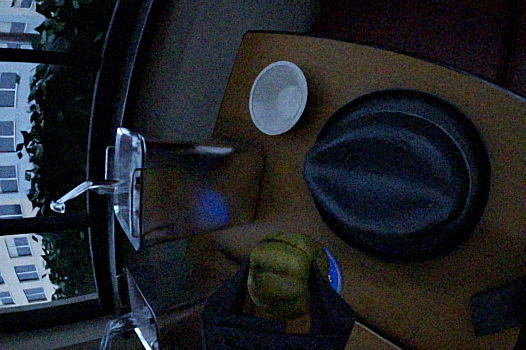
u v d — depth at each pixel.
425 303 0.270
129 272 0.403
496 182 0.209
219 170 0.397
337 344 0.151
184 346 0.376
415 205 0.198
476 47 0.371
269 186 0.474
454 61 0.417
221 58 0.571
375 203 0.229
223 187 0.414
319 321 0.165
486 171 0.210
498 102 0.198
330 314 0.149
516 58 0.304
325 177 0.271
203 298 0.400
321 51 0.378
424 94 0.260
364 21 0.570
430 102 0.261
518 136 0.183
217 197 0.409
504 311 0.178
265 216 0.484
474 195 0.229
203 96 0.594
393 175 0.223
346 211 0.240
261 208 0.491
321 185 0.266
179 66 0.508
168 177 0.330
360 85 0.336
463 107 0.234
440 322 0.249
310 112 0.403
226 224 0.443
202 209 0.392
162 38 0.445
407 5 0.475
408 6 0.474
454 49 0.411
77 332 0.649
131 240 0.353
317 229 0.401
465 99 0.231
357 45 0.332
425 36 0.460
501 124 0.199
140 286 0.379
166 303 0.357
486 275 0.211
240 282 0.184
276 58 0.449
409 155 0.197
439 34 0.433
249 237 0.520
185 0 0.428
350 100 0.334
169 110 0.547
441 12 0.416
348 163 0.255
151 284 0.394
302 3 0.639
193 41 0.497
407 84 0.286
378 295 0.323
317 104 0.392
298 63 0.413
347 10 0.601
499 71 0.346
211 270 0.491
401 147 0.199
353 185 0.254
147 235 0.325
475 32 0.366
